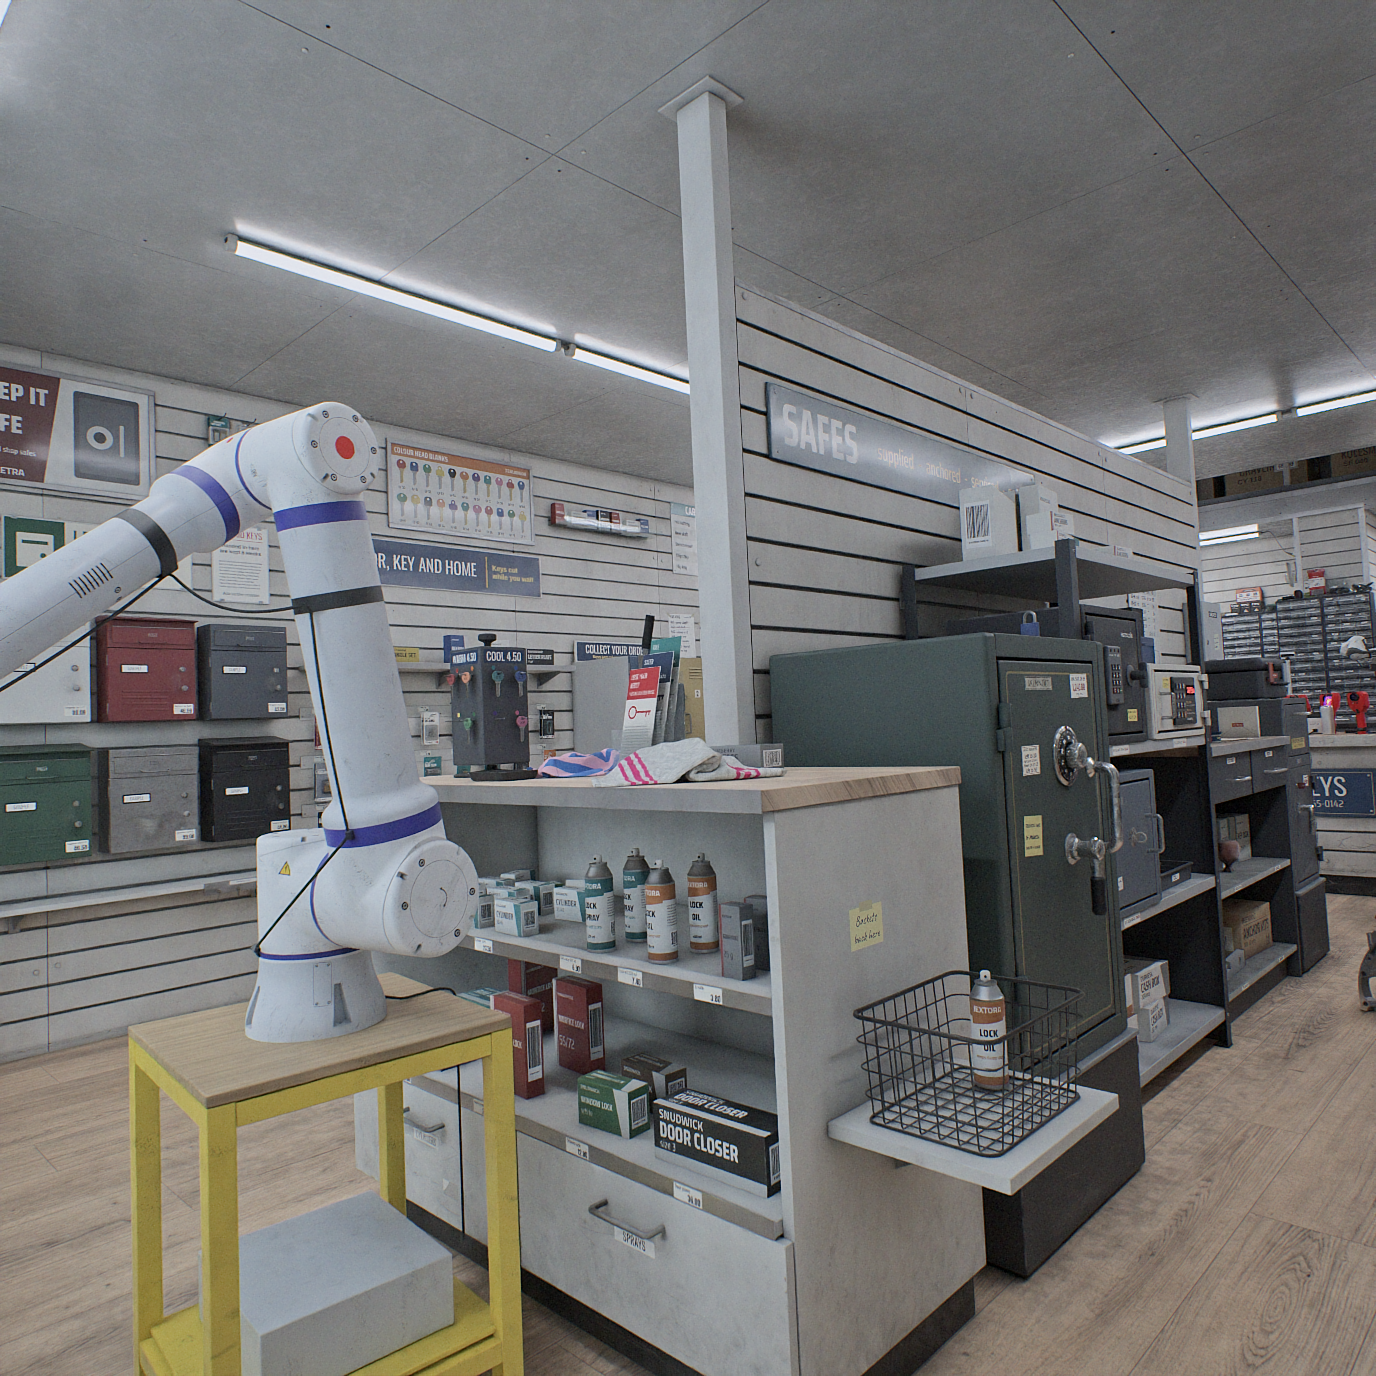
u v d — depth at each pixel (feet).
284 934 4.587
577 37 6.588
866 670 6.475
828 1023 4.500
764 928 4.965
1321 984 11.316
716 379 7.084
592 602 17.048
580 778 6.075
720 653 7.041
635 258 9.706
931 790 5.288
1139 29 6.753
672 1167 4.821
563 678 16.472
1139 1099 6.992
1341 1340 5.016
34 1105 9.243
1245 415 15.909
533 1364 5.112
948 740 6.050
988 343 12.337
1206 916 9.669
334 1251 4.762
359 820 4.198
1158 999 8.825
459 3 6.236
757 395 7.334
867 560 8.249
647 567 18.114
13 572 10.936
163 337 11.065
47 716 10.702
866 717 6.473
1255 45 6.970
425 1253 4.705
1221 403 15.219
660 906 5.196
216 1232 3.834
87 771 10.941
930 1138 4.190
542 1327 5.427
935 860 5.268
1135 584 9.380
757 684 7.104
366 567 4.243
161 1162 7.833
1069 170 8.474
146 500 4.077
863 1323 4.535
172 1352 4.556
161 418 12.183
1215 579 28.827
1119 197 8.958
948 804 5.407
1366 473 23.990
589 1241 5.098
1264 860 11.678
